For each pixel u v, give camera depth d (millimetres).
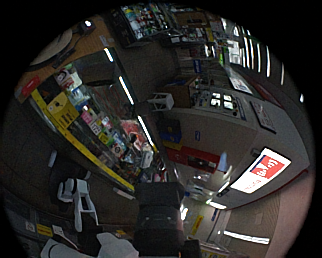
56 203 707
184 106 2040
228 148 2073
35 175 531
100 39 137
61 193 746
